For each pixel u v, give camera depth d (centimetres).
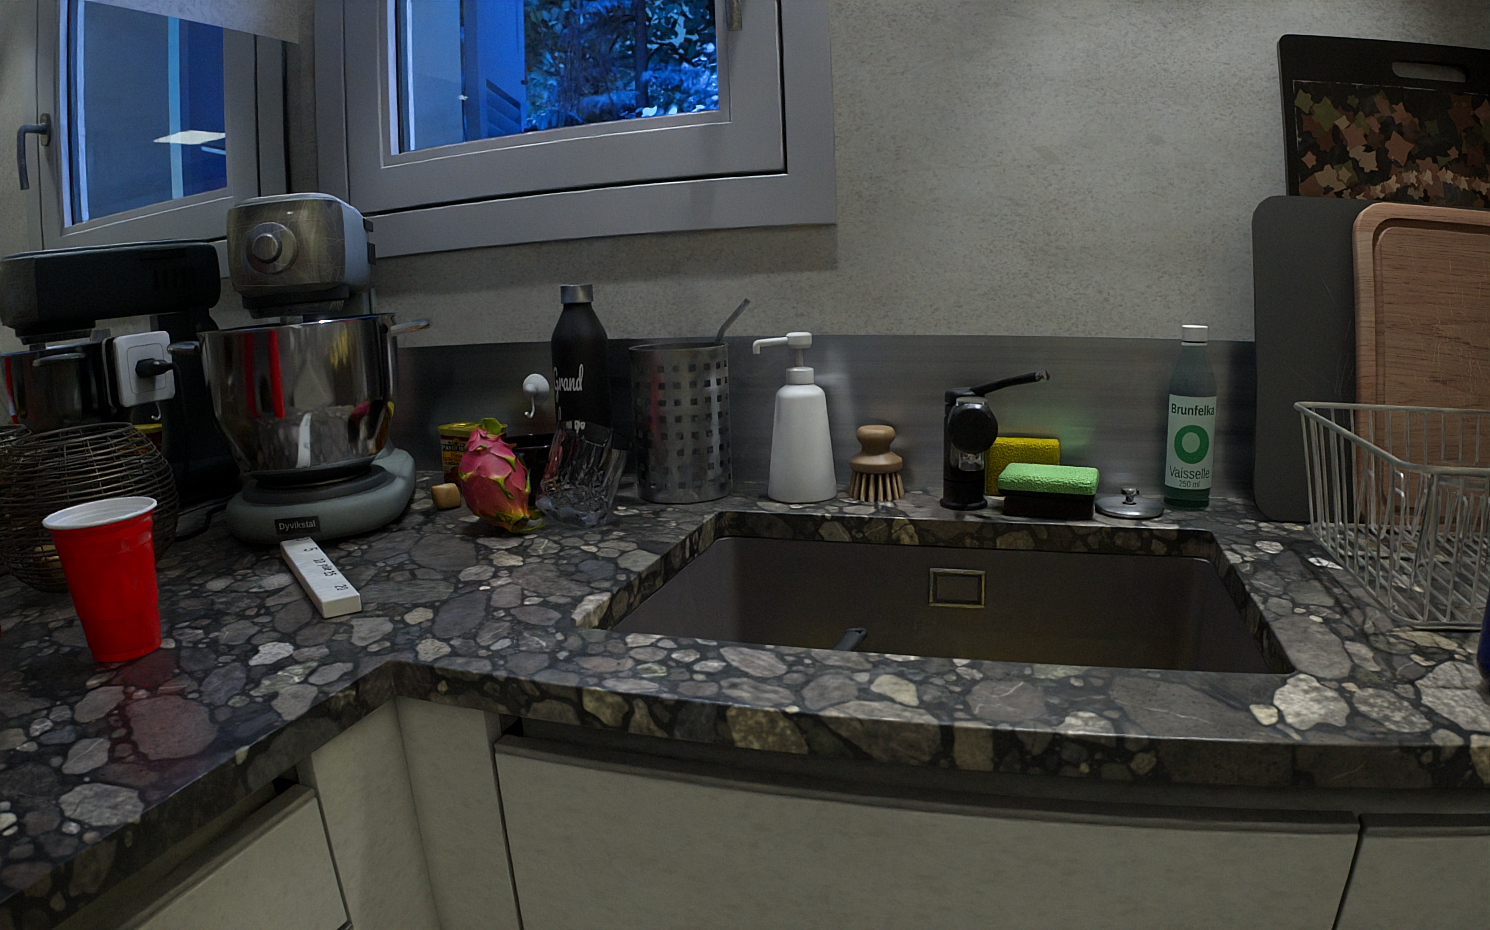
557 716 61.4
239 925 51.2
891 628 101.9
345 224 97.6
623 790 63.0
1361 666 55.0
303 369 90.4
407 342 130.9
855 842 58.4
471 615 74.0
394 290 129.7
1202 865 51.4
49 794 44.2
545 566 86.5
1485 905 45.8
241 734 53.0
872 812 57.5
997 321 105.5
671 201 113.4
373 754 65.3
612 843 64.5
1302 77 86.6
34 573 77.4
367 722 64.7
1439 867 46.4
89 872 39.6
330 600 73.4
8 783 44.9
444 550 92.7
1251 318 96.1
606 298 119.8
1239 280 95.7
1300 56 86.3
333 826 60.7
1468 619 54.6
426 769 68.6
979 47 98.7
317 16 123.1
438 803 69.1
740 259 113.3
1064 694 55.7
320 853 59.1
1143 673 57.7
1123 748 50.0
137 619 64.1
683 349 104.3
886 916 59.0
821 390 106.6
